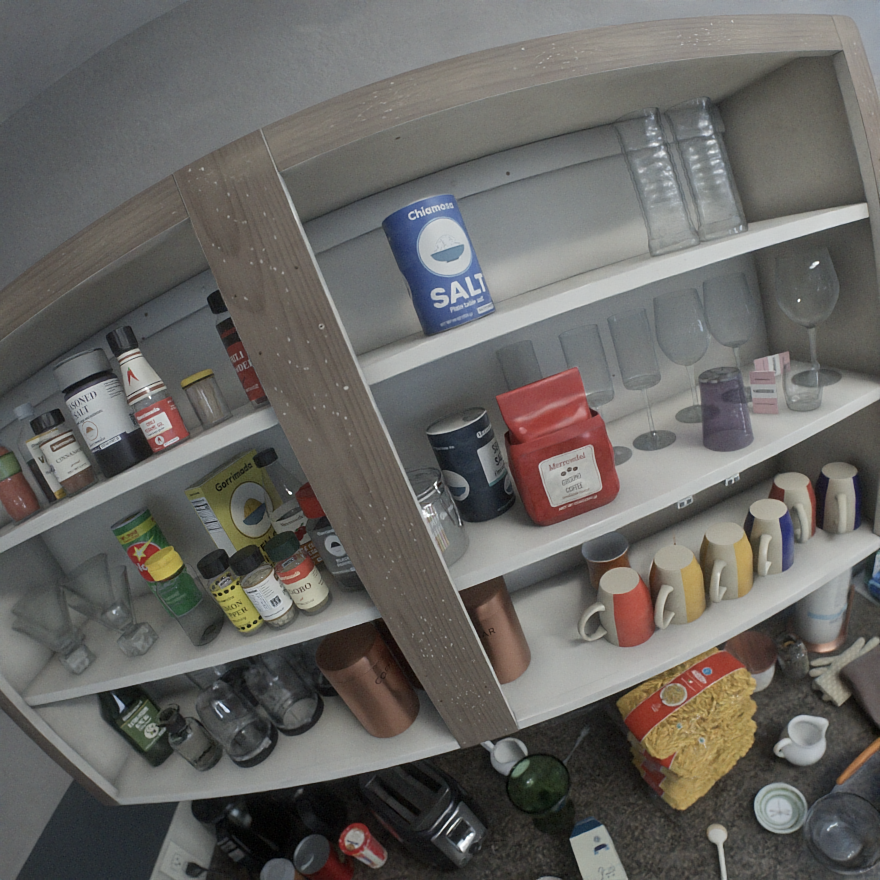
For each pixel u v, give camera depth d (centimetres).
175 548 71.9
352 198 54.7
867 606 77.2
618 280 38.4
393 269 60.9
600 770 75.9
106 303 48.6
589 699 53.3
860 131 32.9
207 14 46.1
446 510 47.8
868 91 30.6
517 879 60.8
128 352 40.6
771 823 50.7
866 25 48.9
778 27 28.6
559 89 38.2
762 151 50.8
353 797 88.5
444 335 39.0
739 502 75.1
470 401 67.9
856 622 75.7
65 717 58.0
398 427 68.3
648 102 48.2
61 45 40.2
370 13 48.7
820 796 50.6
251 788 55.3
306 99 52.5
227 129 52.7
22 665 54.6
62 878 41.8
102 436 42.8
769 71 41.1
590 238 61.3
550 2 49.4
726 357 68.9
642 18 50.4
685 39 29.4
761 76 42.9
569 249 61.7
